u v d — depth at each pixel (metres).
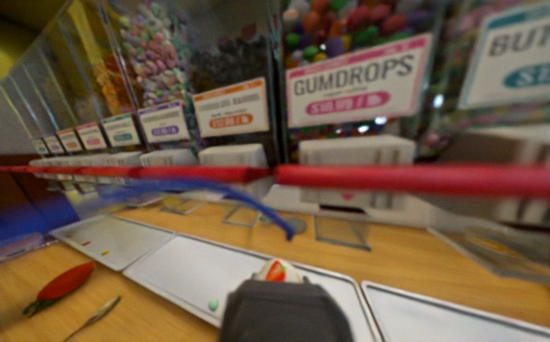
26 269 0.312
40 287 0.266
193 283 0.255
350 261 0.289
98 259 0.318
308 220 0.459
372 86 0.104
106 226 0.483
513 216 0.079
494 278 0.239
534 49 0.076
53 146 0.375
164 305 0.223
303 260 0.297
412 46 0.091
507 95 0.084
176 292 0.240
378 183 0.052
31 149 0.633
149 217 0.541
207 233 0.414
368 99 0.108
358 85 0.107
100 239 0.408
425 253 0.299
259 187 0.142
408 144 0.089
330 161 0.108
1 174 0.561
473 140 0.092
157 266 0.298
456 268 0.261
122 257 0.330
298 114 0.129
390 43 0.094
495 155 0.082
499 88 0.084
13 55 0.407
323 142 0.120
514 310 0.193
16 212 0.589
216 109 0.159
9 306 0.233
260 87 0.134
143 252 0.344
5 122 0.578
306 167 0.067
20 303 0.237
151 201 0.268
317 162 0.111
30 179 0.620
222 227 0.443
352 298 0.217
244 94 0.141
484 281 0.235
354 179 0.055
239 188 0.147
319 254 0.312
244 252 0.321
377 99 0.106
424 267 0.266
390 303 0.208
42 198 0.648
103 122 0.250
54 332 0.195
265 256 0.302
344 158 0.104
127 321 0.204
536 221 0.076
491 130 0.087
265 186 0.166
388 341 0.163
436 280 0.240
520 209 0.077
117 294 0.244
